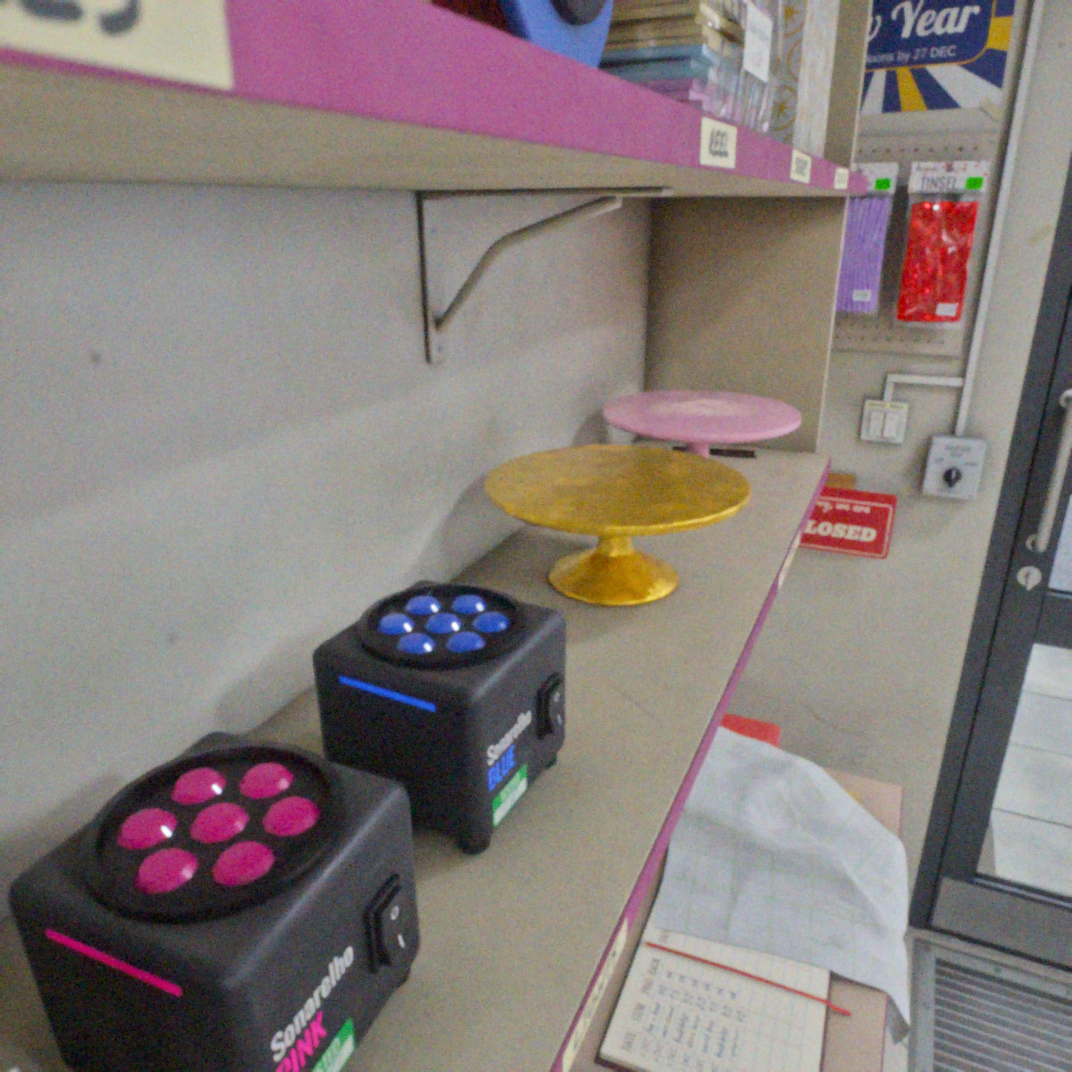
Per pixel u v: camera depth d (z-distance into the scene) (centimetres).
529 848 43.5
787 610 196.9
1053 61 141.3
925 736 193.2
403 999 35.2
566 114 20.2
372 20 13.2
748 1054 85.6
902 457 174.1
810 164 56.5
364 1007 31.8
